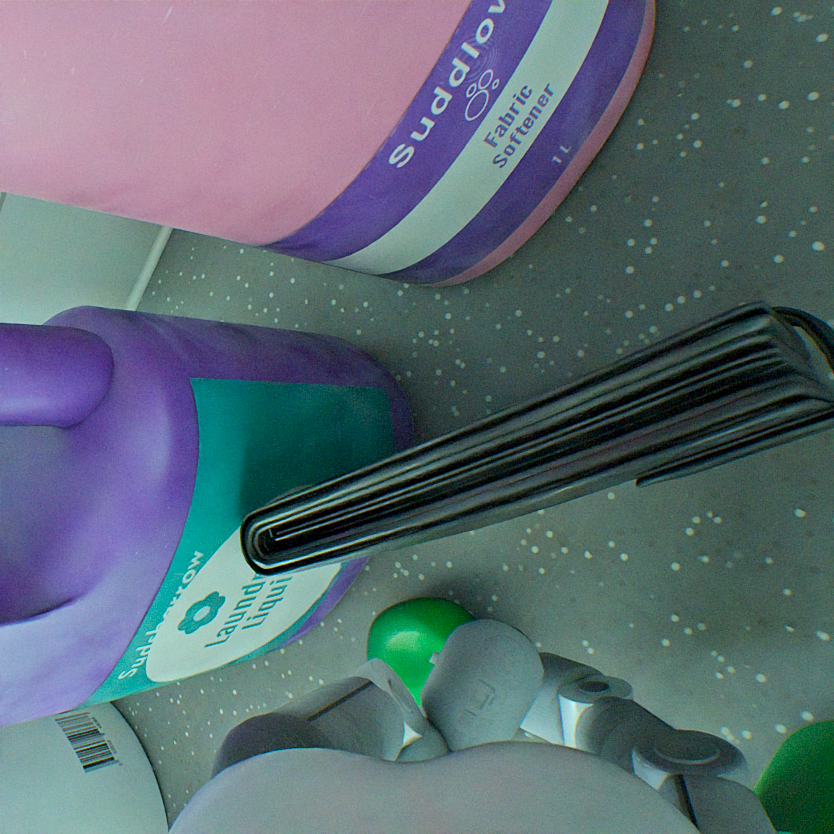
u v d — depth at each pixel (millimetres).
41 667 167
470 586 204
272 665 267
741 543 144
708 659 148
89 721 329
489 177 159
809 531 133
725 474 149
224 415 169
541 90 145
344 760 79
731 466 148
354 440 198
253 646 225
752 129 145
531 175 166
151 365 165
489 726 123
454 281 205
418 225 165
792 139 139
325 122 127
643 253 168
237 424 171
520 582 191
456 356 214
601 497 174
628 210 171
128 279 343
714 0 151
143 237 332
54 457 171
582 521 178
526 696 121
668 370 96
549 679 148
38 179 123
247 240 162
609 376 106
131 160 121
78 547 160
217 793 82
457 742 127
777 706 135
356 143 135
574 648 176
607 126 168
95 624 167
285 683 261
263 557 164
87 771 303
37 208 297
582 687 139
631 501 167
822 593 130
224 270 302
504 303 201
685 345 94
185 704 305
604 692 135
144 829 299
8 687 165
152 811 305
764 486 141
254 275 288
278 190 139
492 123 146
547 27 134
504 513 127
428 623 195
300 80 118
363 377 213
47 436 175
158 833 302
